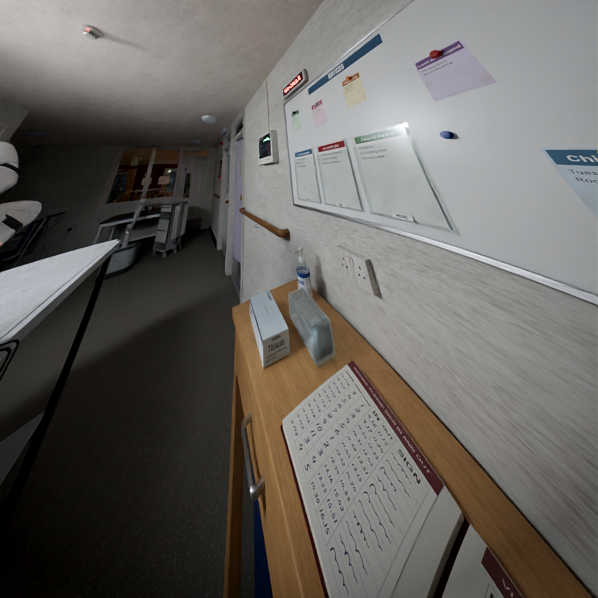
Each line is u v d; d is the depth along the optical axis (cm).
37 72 167.8
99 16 114.7
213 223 430.7
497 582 35.9
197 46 140.5
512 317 41.7
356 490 39.2
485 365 44.7
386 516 37.7
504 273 42.2
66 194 394.1
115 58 150.9
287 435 44.1
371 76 71.3
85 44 136.3
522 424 42.0
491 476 45.5
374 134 67.0
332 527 36.6
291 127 126.1
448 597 34.4
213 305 196.3
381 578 34.2
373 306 64.1
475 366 45.8
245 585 83.3
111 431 122.0
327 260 83.9
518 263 40.4
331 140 87.7
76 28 123.3
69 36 129.6
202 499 96.7
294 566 35.4
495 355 43.6
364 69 74.7
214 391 127.4
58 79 178.1
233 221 273.6
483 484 43.3
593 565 39.0
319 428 44.9
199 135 417.3
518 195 40.5
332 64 92.6
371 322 64.6
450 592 34.7
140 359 154.7
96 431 124.0
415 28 59.4
